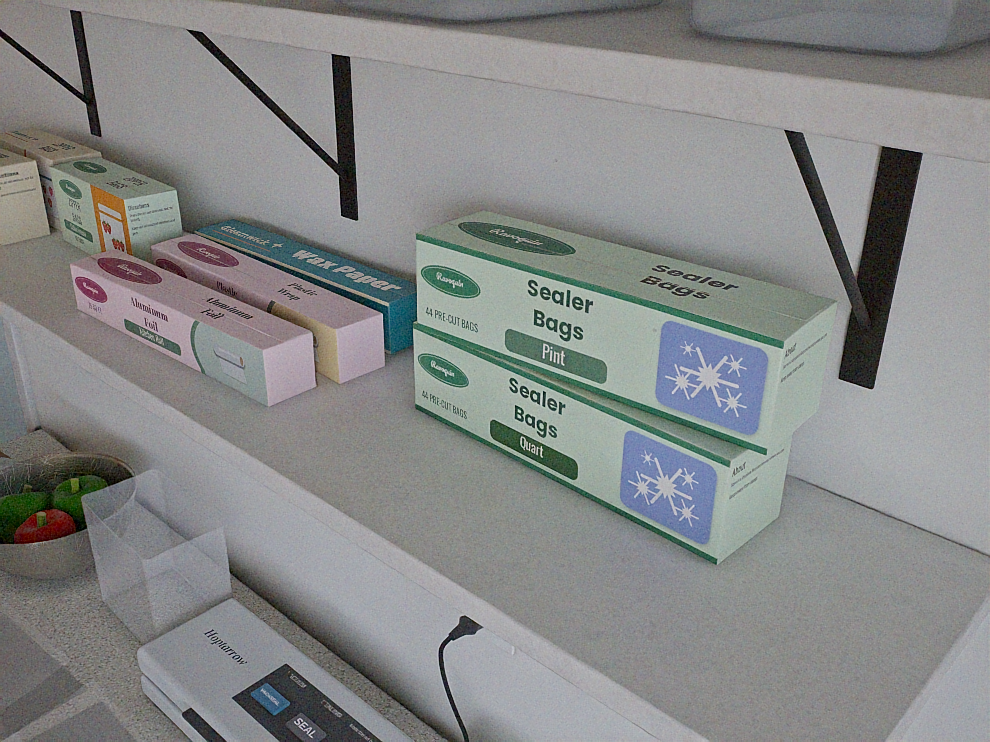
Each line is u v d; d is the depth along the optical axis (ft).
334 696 3.534
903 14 1.778
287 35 1.718
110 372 2.757
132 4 2.043
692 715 1.604
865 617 1.834
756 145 2.091
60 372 5.437
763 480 2.006
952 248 1.877
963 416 1.968
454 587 1.909
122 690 3.879
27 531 4.339
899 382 2.039
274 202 3.431
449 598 1.934
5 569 4.292
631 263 2.117
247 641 3.790
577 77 1.315
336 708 3.479
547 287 2.090
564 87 1.336
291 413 2.532
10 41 3.815
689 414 1.957
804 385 1.929
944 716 2.221
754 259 2.183
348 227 3.181
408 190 2.918
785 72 1.118
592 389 2.102
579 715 3.162
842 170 1.978
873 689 1.664
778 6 1.888
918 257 1.928
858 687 1.668
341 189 3.121
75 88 4.206
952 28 1.573
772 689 1.661
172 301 2.783
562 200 2.515
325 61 2.992
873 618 1.832
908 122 1.037
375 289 2.893
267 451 2.355
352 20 1.589
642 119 2.269
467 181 2.733
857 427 2.140
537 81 1.365
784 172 2.066
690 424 1.963
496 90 2.551
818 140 1.993
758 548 2.027
